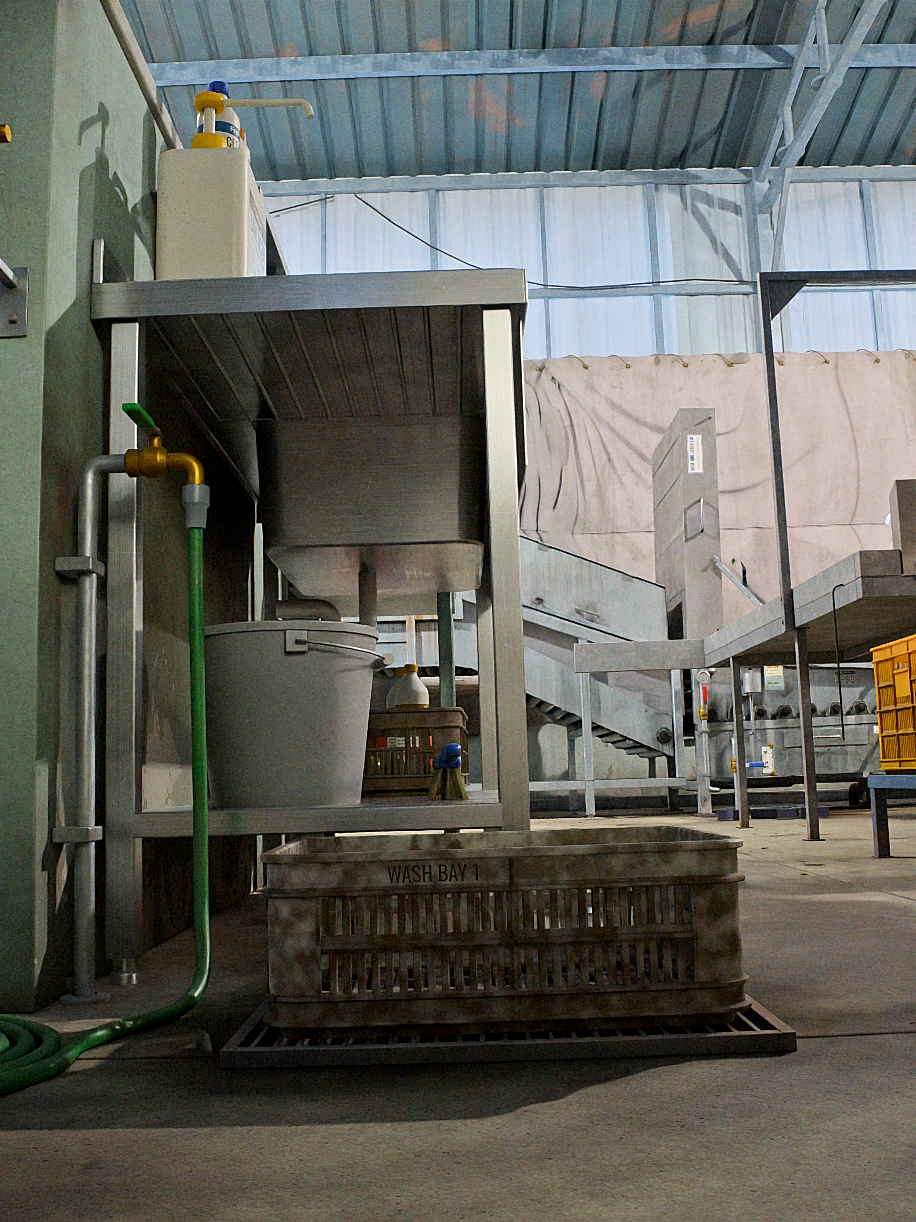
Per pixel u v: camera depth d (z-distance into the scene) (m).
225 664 1.493
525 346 7.703
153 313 1.437
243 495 2.483
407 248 7.790
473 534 2.020
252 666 1.479
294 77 6.857
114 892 1.354
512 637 1.392
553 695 5.732
